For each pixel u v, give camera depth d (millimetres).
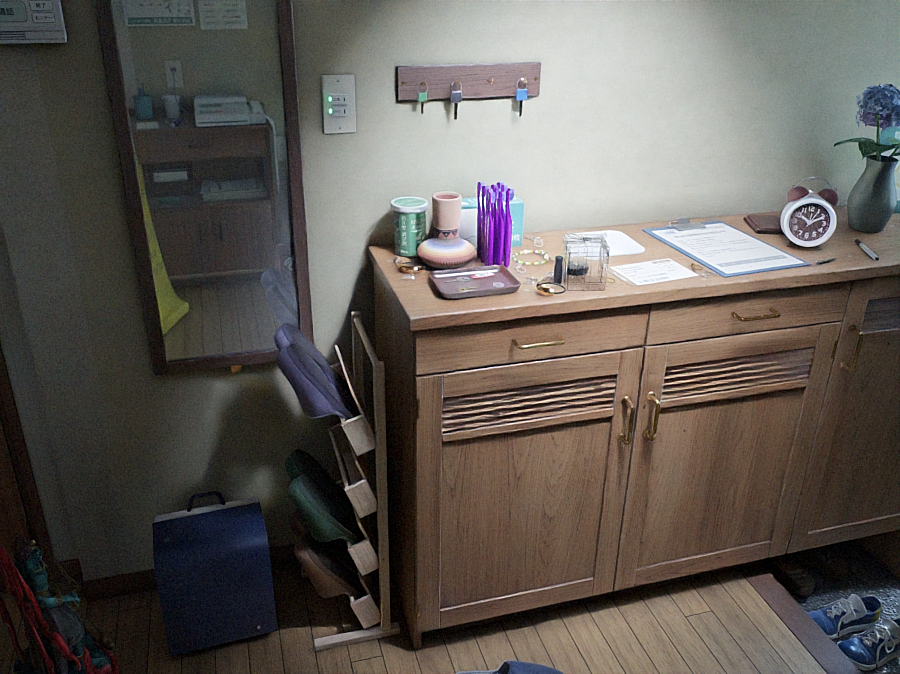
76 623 1583
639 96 1890
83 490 1905
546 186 1919
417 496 1696
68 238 1660
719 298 1705
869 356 1914
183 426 1910
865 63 2028
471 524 1779
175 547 1788
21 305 1689
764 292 1733
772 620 2006
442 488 1715
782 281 1721
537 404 1697
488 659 1885
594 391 1723
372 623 1925
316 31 1630
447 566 1811
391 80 1713
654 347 1710
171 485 1966
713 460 1910
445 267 1702
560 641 1936
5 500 1952
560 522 1853
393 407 1827
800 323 1799
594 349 1668
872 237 1953
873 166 1929
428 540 1754
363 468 1803
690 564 2031
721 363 1788
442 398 1622
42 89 1535
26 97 1533
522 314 1571
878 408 1998
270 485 2046
